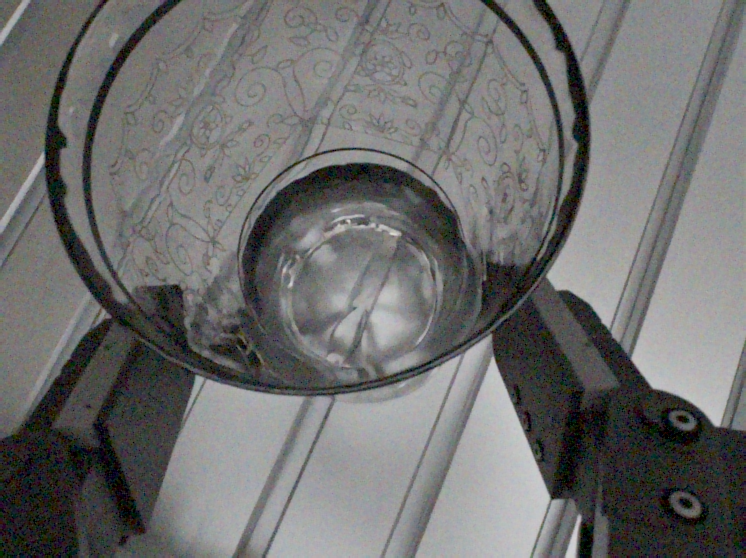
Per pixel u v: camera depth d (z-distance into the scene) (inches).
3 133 9.11
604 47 9.74
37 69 9.36
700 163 8.71
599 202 8.60
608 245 8.44
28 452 2.48
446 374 8.06
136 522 3.15
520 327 3.73
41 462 2.51
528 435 3.70
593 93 9.05
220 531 7.65
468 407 8.00
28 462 2.46
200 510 7.72
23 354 8.27
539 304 3.60
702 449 2.48
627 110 8.94
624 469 2.39
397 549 7.99
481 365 8.47
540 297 3.67
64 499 2.33
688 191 8.61
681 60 9.13
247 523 7.68
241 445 7.90
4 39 9.58
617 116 8.92
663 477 2.35
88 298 8.48
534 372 3.49
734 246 8.40
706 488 2.30
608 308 8.23
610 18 9.87
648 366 8.02
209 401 8.05
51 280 8.52
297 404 8.02
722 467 2.39
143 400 3.28
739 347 8.06
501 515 7.62
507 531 7.57
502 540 7.54
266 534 8.07
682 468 2.39
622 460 2.43
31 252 8.63
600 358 3.11
